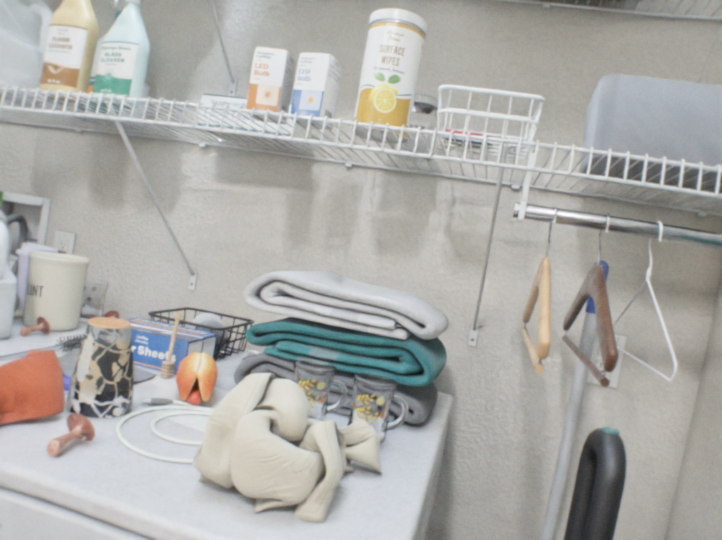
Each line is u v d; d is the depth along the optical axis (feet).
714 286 3.486
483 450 3.829
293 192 4.146
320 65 2.905
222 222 4.281
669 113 2.513
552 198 3.719
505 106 3.788
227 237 4.271
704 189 2.893
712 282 3.489
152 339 2.935
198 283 4.329
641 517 3.587
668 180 2.814
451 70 3.872
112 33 3.289
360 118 2.905
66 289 3.366
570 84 3.689
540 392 3.741
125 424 2.116
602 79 2.645
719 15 3.469
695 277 3.513
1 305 2.895
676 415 3.540
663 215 3.558
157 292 4.413
